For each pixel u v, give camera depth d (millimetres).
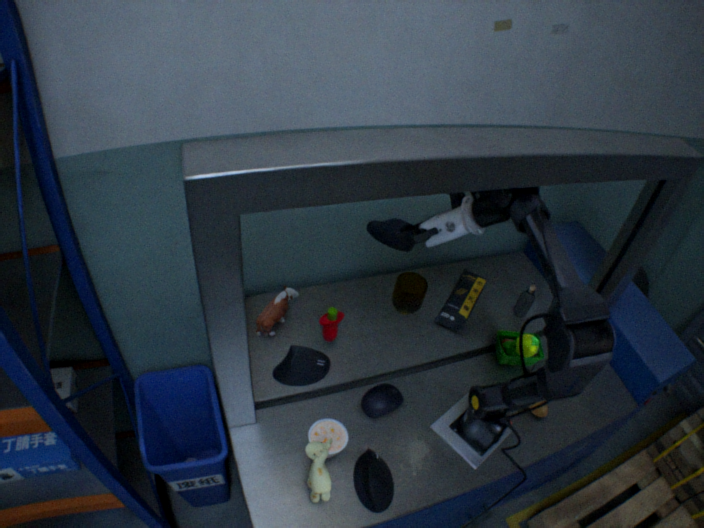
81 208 796
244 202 492
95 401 1000
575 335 538
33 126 613
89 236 846
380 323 1081
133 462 1296
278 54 745
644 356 966
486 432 819
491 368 1021
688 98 1205
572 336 535
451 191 592
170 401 1276
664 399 1922
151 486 1250
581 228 1336
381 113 906
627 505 1360
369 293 1149
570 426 918
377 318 1091
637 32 953
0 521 734
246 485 747
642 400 962
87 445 644
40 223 775
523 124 1056
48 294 720
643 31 956
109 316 1013
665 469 1443
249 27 692
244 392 754
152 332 1104
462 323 1100
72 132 688
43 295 716
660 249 1890
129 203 836
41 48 567
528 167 611
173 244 945
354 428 869
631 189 1434
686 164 770
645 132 1245
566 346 542
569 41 918
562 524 1307
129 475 1258
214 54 703
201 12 642
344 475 791
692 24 988
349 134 555
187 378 1235
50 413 544
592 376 572
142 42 637
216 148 493
